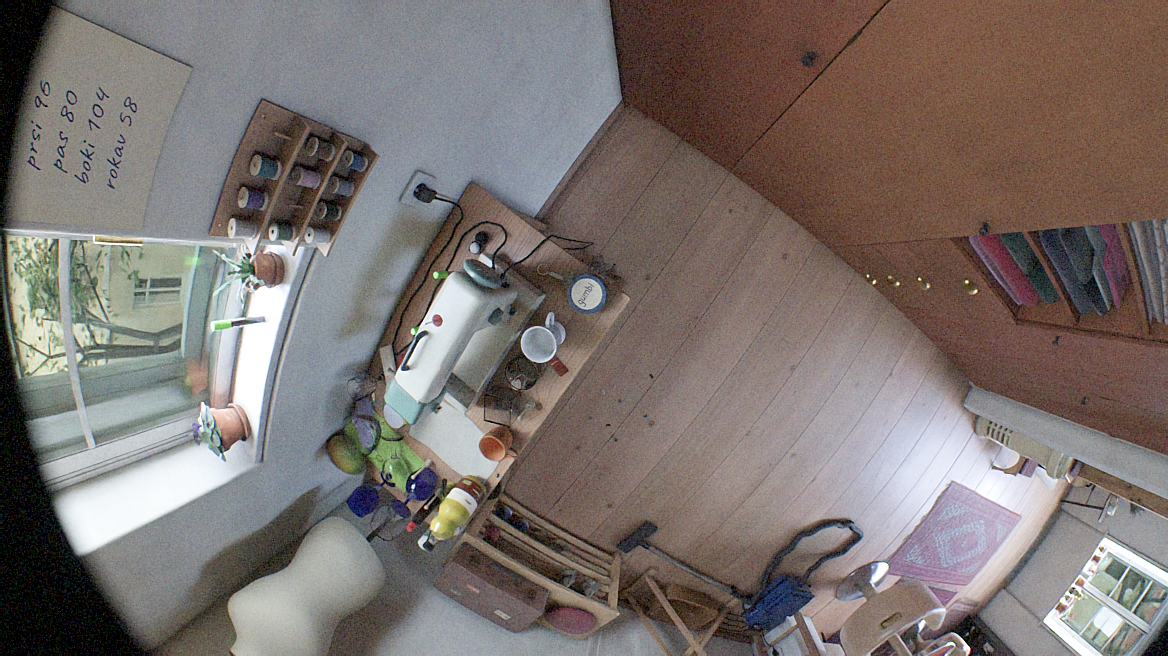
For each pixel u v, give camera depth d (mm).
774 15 604
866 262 1406
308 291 531
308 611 380
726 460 1647
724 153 1448
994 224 606
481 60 646
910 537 1620
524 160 1152
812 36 590
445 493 868
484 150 893
